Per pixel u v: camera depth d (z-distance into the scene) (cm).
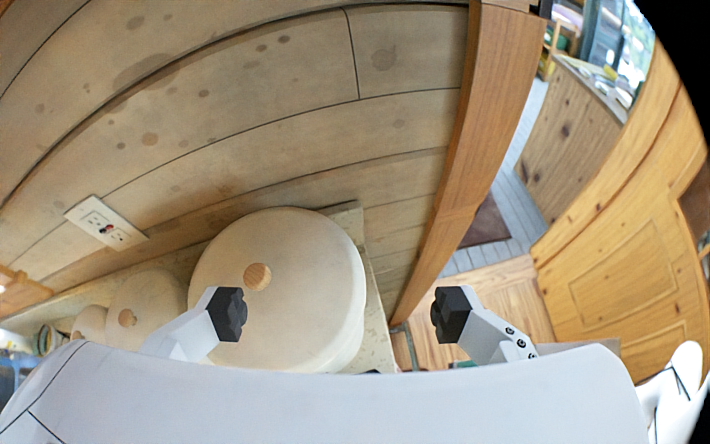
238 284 21.3
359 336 27.8
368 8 12.8
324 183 30.9
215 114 20.4
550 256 92.1
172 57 14.6
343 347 18.4
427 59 16.4
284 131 23.4
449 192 31.8
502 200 127.1
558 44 104.7
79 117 16.2
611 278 49.2
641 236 30.7
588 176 67.3
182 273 42.5
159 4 10.3
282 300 19.8
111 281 41.2
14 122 13.0
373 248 48.5
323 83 19.0
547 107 78.1
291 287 20.0
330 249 20.7
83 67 12.4
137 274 29.0
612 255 47.6
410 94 20.0
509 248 116.4
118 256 38.0
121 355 6.8
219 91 18.4
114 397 5.4
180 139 22.0
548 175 99.1
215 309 9.7
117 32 11.1
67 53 10.6
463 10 11.3
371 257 52.0
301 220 22.5
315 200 33.7
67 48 10.2
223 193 30.1
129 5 9.5
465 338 8.4
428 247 47.1
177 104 18.6
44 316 52.9
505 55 12.9
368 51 16.2
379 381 5.5
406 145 26.2
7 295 36.4
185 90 17.5
